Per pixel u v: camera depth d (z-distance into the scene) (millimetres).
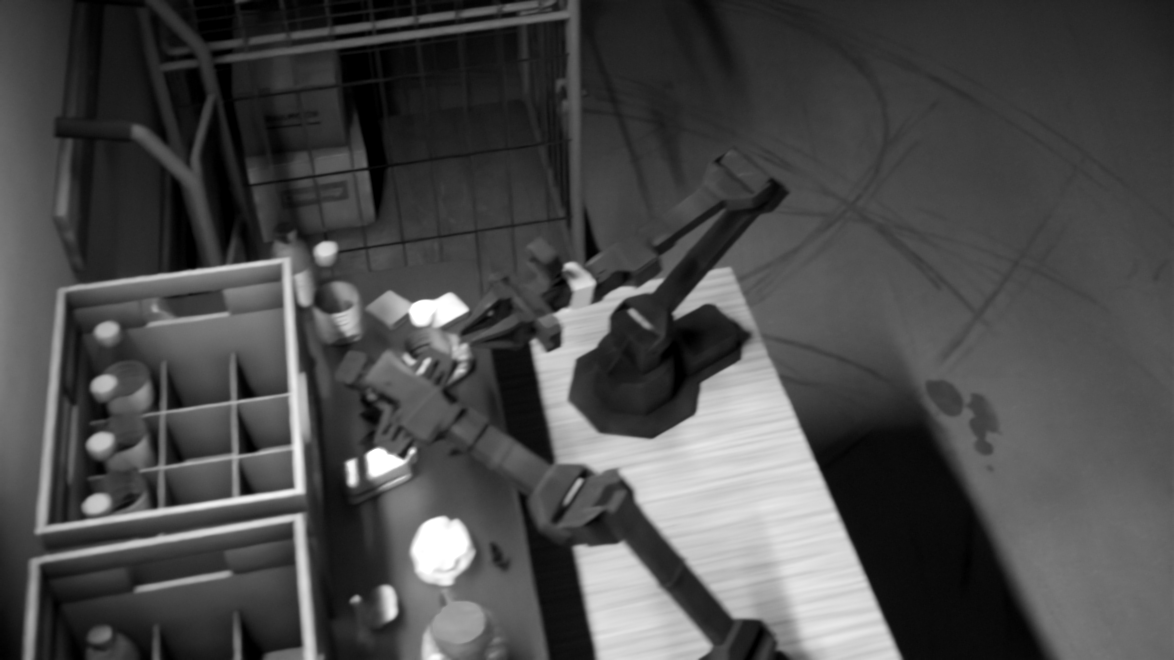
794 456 2338
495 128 3732
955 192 3810
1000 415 3299
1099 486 3161
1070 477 3178
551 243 3442
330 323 2146
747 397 2423
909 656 2884
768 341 3460
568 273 2158
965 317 3506
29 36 2257
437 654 1777
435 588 1963
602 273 2185
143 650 1829
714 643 1905
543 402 2420
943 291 3566
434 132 3724
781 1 4401
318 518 1880
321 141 3325
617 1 4410
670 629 2125
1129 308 3520
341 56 4239
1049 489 3157
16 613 1774
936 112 4034
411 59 4225
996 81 4125
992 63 4182
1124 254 3646
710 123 4013
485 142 3695
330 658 1798
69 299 1981
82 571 1699
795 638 2112
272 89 3205
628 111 4052
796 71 4167
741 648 1910
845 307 3533
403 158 3657
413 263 3401
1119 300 3538
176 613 1789
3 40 2096
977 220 3736
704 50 4239
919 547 3059
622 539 1835
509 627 1921
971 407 3313
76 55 2513
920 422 3287
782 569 2193
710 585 2175
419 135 3717
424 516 2043
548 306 2147
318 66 3255
